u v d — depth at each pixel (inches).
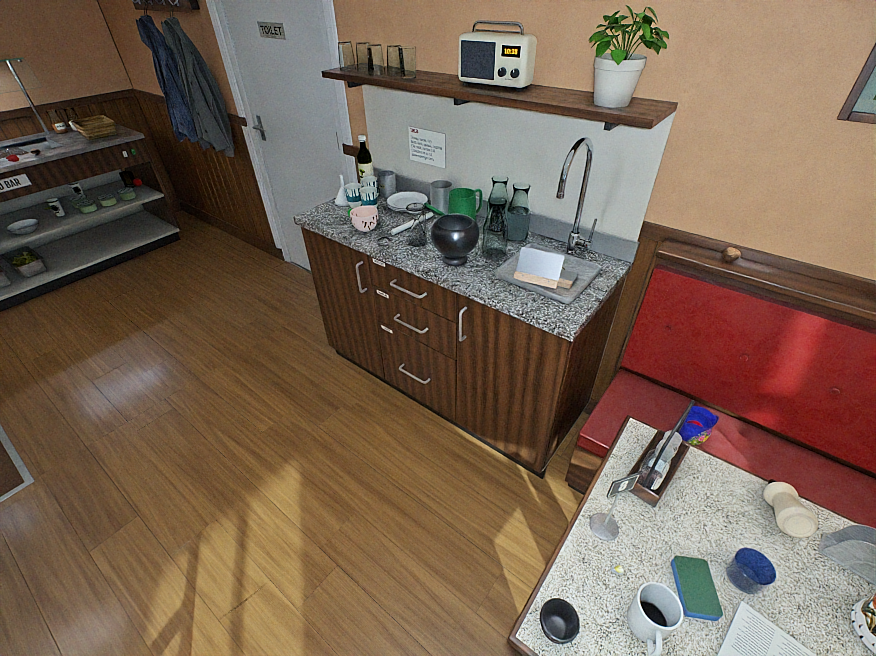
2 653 58.61
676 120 53.58
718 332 57.70
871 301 48.26
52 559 67.93
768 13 44.07
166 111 135.16
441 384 78.49
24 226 119.49
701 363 61.00
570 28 55.65
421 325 73.09
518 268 61.10
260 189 122.59
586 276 61.91
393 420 87.44
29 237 116.10
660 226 60.37
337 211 80.48
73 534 70.91
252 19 91.57
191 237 149.68
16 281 121.45
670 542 39.65
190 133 118.93
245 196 131.39
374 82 66.80
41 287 123.56
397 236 72.53
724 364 59.04
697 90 50.80
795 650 32.99
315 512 72.95
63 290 126.03
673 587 36.80
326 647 58.40
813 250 51.67
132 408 91.24
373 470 78.83
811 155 47.50
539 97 54.94
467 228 60.91
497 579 64.43
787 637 33.63
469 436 84.10
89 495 76.17
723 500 42.62
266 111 104.61
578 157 62.06
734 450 59.81
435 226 61.96
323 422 87.41
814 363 52.38
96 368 100.74
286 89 96.11
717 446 60.36
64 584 65.11
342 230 74.60
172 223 145.74
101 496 75.98
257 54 96.19
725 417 64.15
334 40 79.46
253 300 120.29
